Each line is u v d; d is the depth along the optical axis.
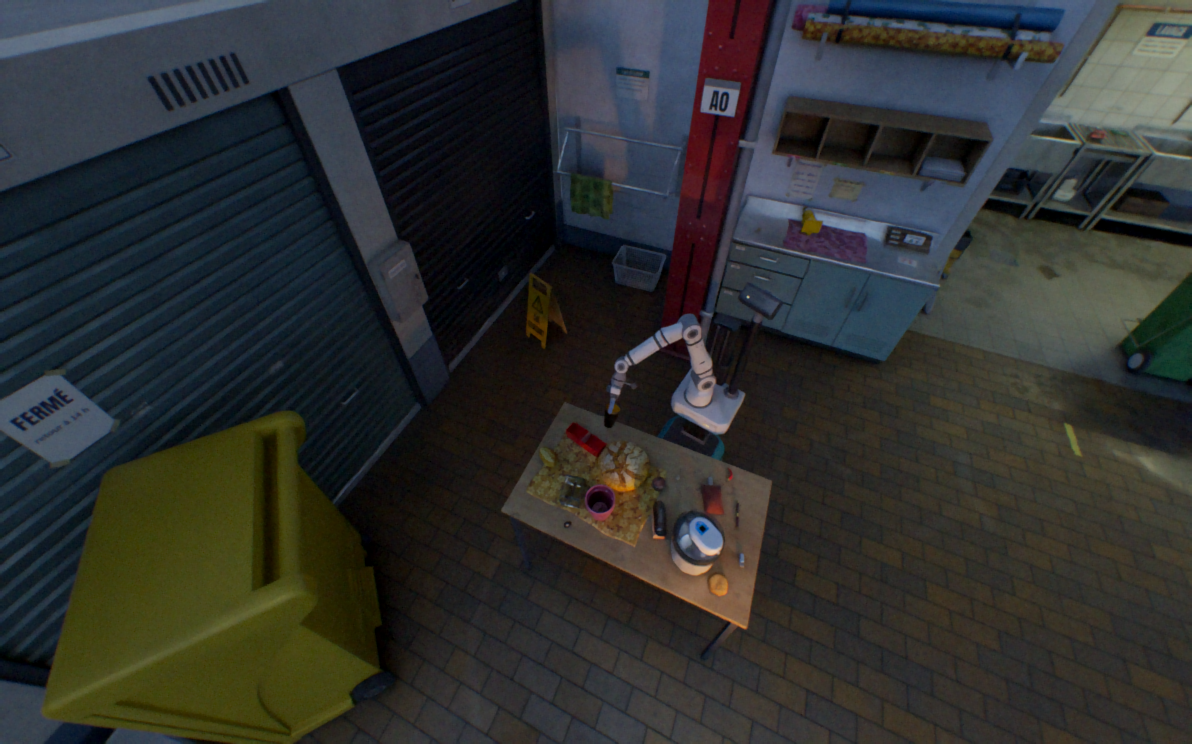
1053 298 4.360
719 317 2.302
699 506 2.090
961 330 4.062
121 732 1.847
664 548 1.962
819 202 3.630
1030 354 3.859
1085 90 4.846
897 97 2.989
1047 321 4.139
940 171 2.946
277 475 1.835
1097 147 4.652
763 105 2.421
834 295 3.473
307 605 1.444
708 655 2.284
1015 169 5.387
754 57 2.246
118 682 1.241
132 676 1.254
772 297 1.914
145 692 1.355
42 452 1.551
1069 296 4.379
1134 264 4.729
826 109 3.038
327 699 2.087
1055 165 4.885
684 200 2.906
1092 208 5.152
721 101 2.429
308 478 2.104
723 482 2.172
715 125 2.541
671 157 3.896
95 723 1.311
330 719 2.177
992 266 4.712
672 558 1.919
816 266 3.380
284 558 1.474
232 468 1.658
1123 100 4.779
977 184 3.117
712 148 2.631
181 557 1.441
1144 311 4.229
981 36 2.438
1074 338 3.989
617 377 2.118
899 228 3.478
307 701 1.995
